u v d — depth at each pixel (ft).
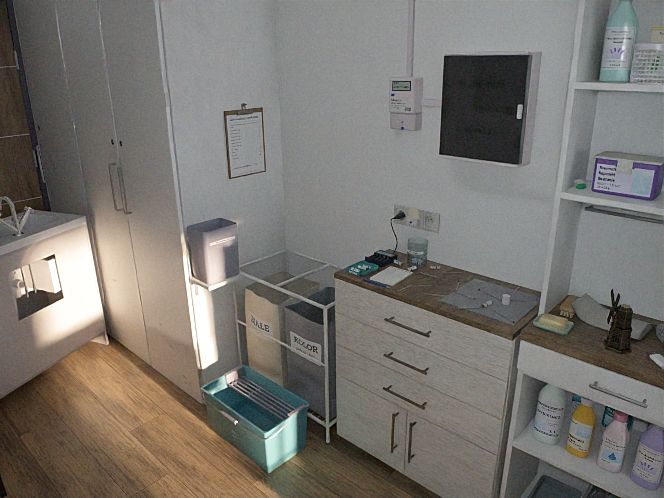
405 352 6.231
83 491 6.839
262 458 7.118
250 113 7.865
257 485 6.950
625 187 4.645
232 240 7.615
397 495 6.750
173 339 8.669
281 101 8.276
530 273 6.106
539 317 5.265
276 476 7.102
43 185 11.142
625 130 4.978
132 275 9.156
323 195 8.180
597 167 4.769
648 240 5.092
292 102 8.110
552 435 5.428
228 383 8.088
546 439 5.475
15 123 10.429
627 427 5.391
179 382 8.972
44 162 10.894
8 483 6.952
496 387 5.450
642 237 5.124
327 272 8.593
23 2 9.512
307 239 8.722
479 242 6.475
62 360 9.960
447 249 6.835
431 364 5.995
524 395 5.469
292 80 7.983
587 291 5.659
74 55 8.508
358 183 7.608
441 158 6.535
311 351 7.525
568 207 5.130
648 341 4.820
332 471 7.179
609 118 5.050
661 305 5.160
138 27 6.886
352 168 7.612
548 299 5.316
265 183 8.486
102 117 8.354
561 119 5.399
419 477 6.638
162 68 6.760
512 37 5.520
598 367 4.625
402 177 7.032
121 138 8.070
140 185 8.029
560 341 4.865
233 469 7.234
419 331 5.848
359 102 7.199
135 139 7.754
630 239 5.209
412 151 6.809
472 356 5.562
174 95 6.936
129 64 7.306
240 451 7.545
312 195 8.354
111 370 9.627
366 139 7.288
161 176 7.491
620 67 4.526
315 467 7.256
